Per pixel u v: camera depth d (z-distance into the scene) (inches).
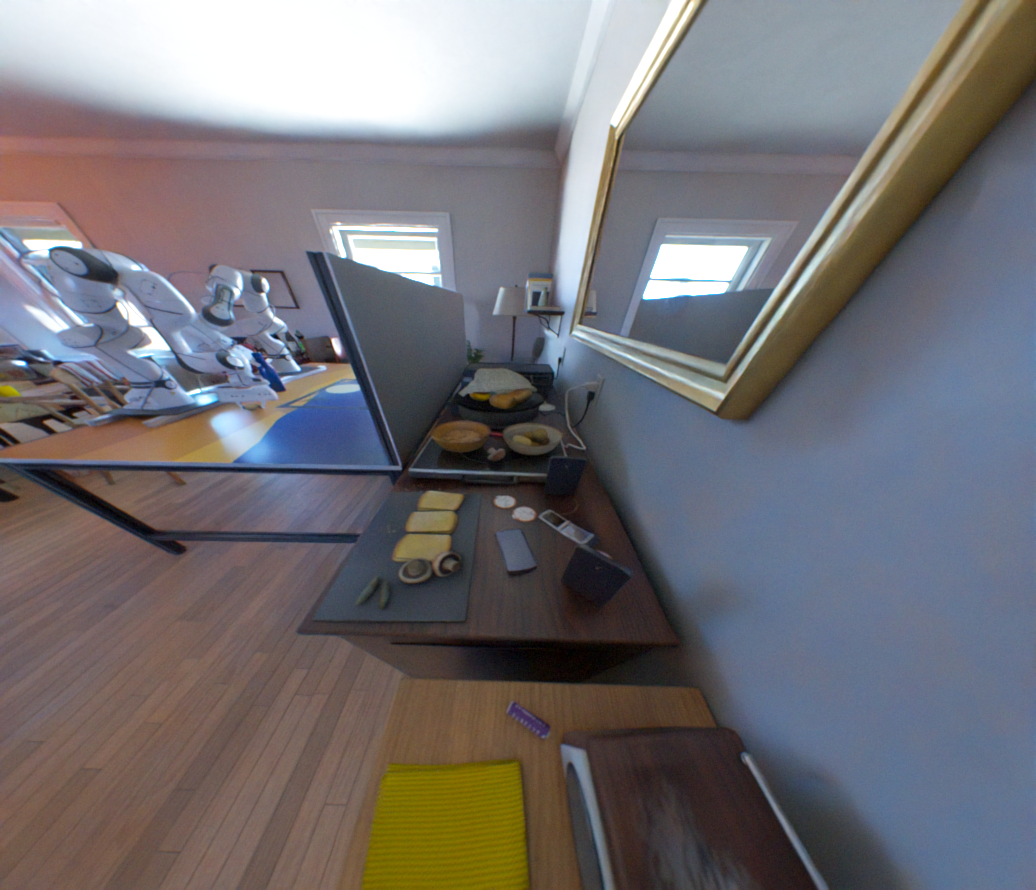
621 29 30.39
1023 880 5.17
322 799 26.69
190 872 23.12
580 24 38.02
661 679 16.73
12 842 24.18
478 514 20.73
